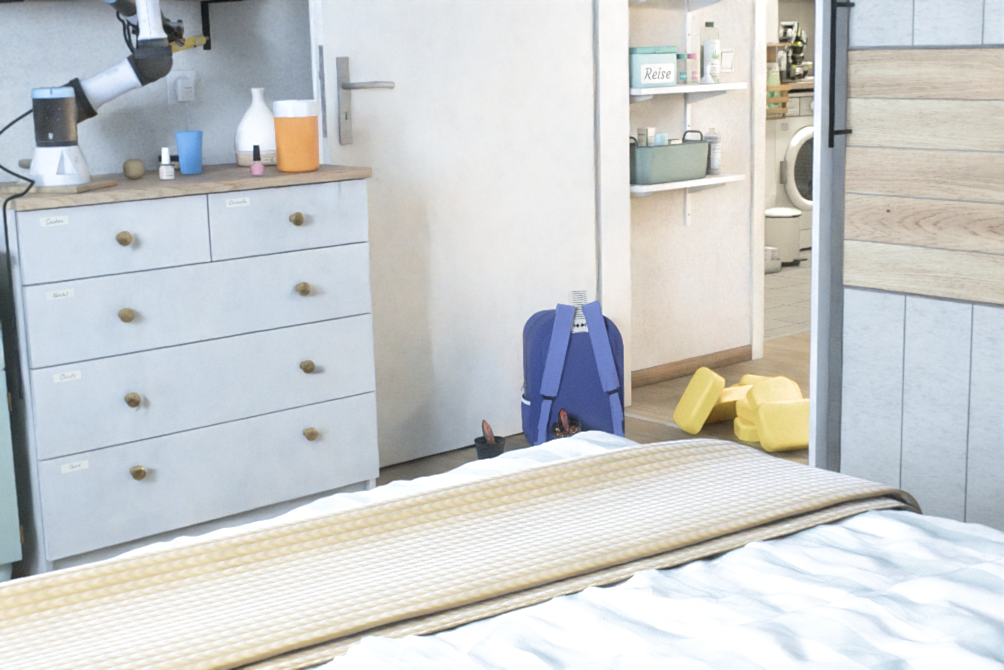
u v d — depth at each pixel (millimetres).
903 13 3016
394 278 4073
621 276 4684
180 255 3344
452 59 4106
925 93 3004
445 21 4073
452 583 1580
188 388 3402
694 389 4440
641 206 4948
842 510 1844
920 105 3017
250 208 3447
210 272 3400
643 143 4800
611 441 2215
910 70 3022
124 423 3307
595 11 4481
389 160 4010
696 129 5075
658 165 4701
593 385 4276
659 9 4882
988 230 2943
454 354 4249
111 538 3323
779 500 1834
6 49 3477
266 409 3548
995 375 2979
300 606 1524
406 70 4008
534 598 1581
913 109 3030
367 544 1720
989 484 3026
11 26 3477
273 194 3483
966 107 2940
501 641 1481
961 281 3005
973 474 3051
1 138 3497
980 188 2943
